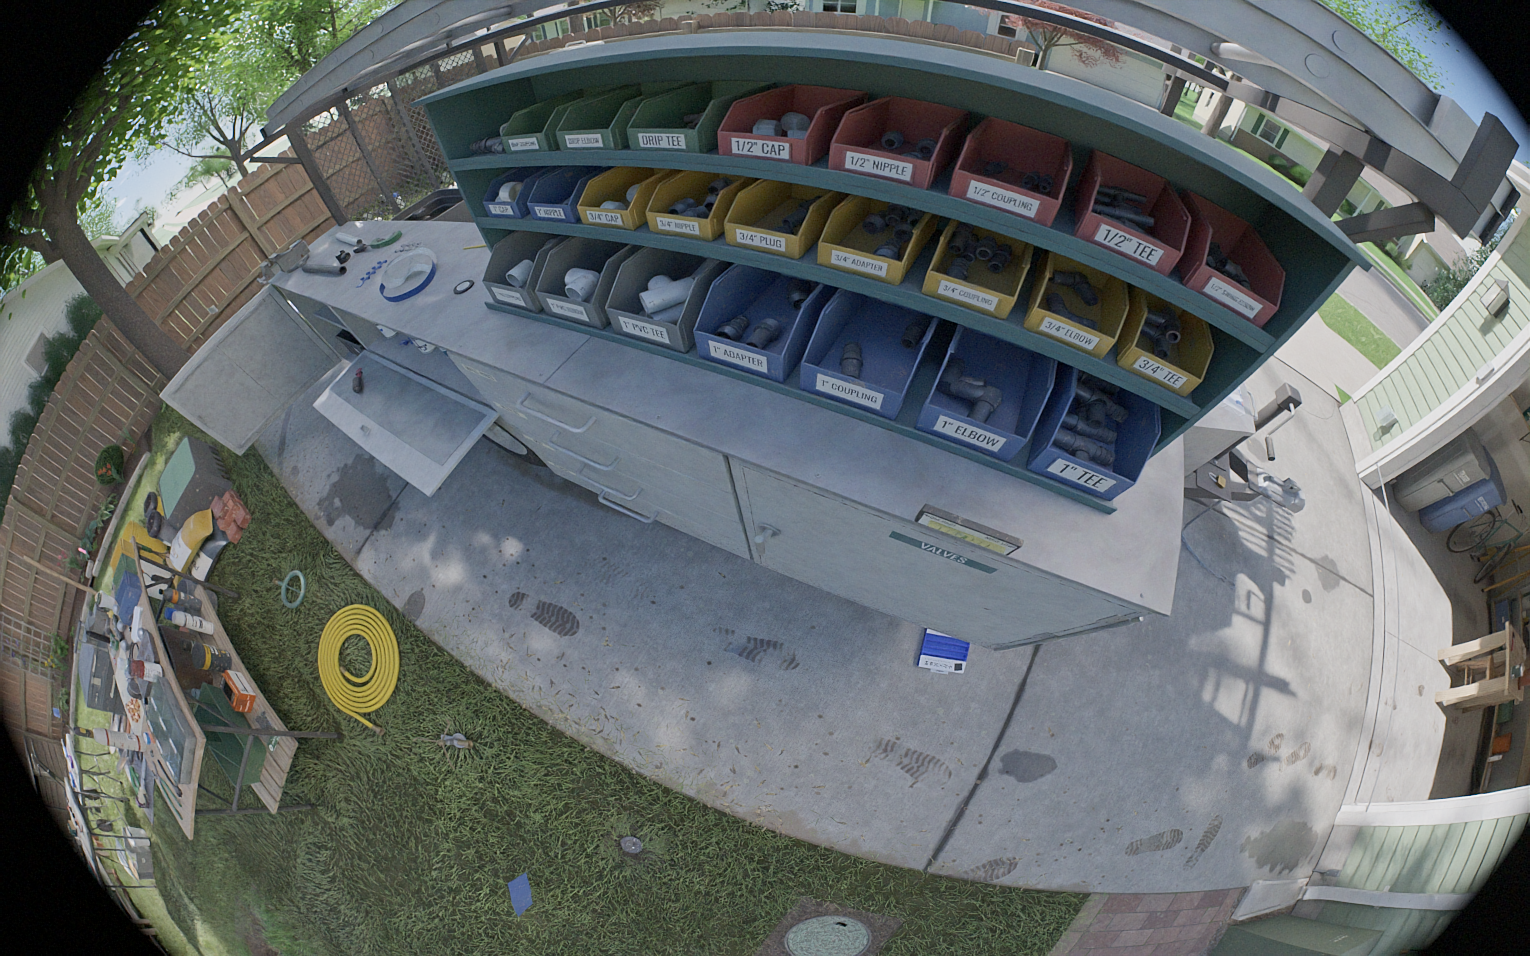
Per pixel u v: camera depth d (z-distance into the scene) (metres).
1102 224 0.338
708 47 0.275
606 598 1.466
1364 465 1.715
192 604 0.944
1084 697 1.287
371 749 1.064
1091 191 0.338
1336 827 0.664
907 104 0.434
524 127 0.498
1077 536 0.570
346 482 1.659
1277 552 1.528
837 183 0.406
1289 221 0.270
